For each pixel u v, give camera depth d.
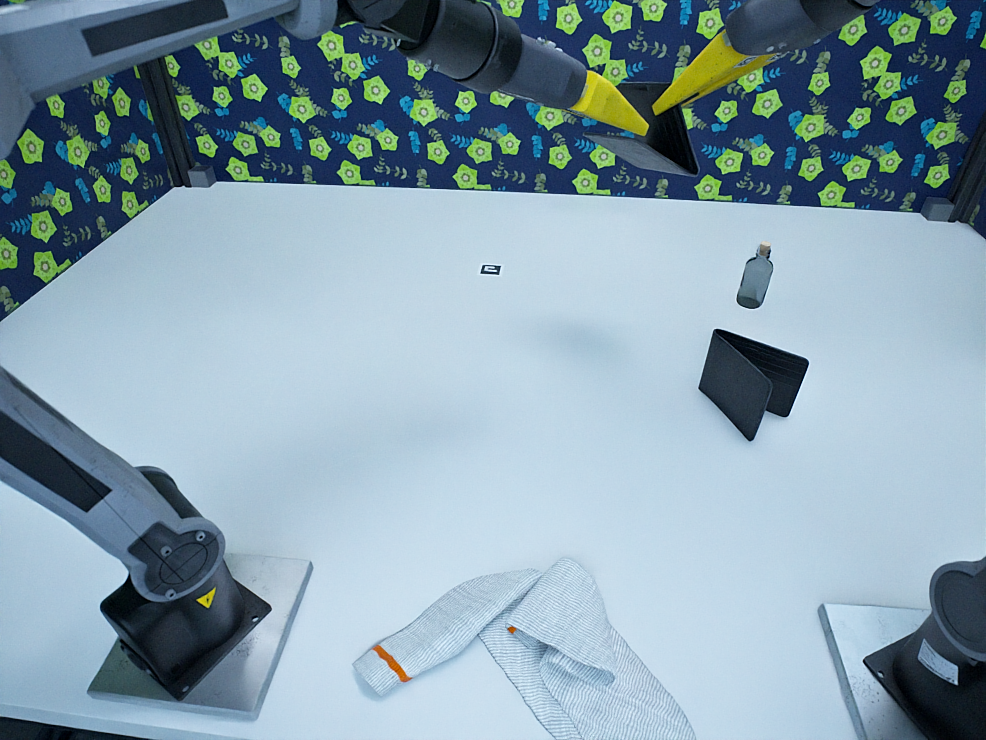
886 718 0.452
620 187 1.247
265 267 1.020
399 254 1.057
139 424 0.720
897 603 0.542
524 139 1.206
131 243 1.090
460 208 1.209
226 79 1.186
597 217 1.180
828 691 0.481
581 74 0.480
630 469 0.670
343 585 0.556
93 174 1.059
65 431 0.338
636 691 0.476
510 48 0.459
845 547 0.589
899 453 0.689
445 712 0.470
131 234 1.119
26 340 0.854
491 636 0.515
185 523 0.407
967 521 0.613
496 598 0.523
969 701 0.415
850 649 0.495
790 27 0.479
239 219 1.168
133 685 0.469
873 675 0.478
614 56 1.098
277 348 0.841
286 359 0.822
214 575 0.460
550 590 0.529
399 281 0.985
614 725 0.456
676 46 1.078
